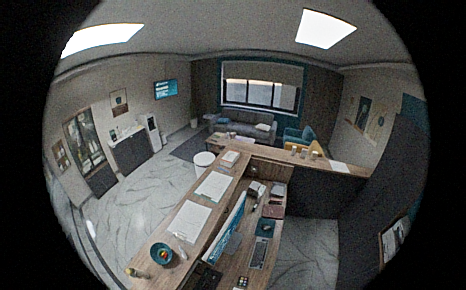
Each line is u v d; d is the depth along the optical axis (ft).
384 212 1.409
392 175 1.623
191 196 2.915
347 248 2.387
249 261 2.155
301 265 2.988
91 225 2.271
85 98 3.261
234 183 3.434
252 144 5.391
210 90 13.909
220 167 4.015
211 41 7.007
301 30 3.499
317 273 2.303
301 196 4.830
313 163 4.252
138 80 7.518
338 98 9.249
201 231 2.099
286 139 9.230
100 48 1.954
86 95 3.276
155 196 6.188
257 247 2.506
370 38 1.181
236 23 4.048
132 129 7.711
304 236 4.372
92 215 2.906
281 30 4.234
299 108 11.459
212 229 2.179
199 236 1.992
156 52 7.248
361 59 3.349
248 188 4.164
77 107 2.732
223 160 4.027
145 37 3.671
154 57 7.276
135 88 7.515
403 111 1.455
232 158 4.141
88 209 3.010
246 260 2.185
